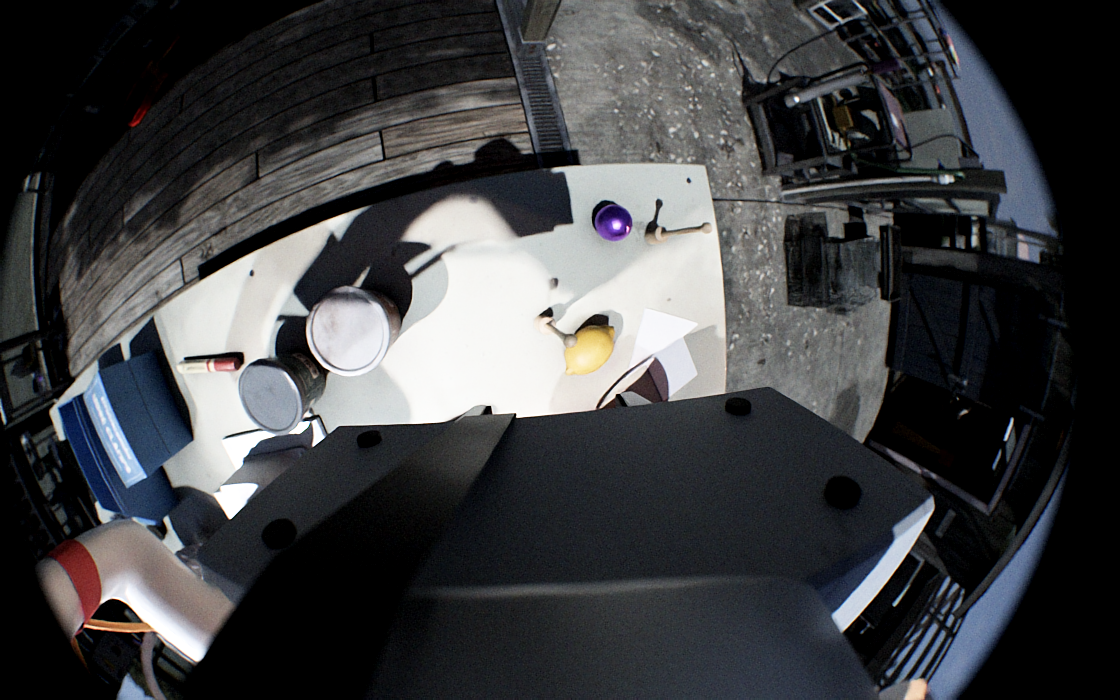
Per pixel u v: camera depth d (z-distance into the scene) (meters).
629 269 0.359
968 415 1.665
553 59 0.936
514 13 0.830
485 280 0.331
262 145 0.786
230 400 0.295
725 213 1.270
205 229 0.808
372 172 0.950
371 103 0.866
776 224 1.348
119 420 0.154
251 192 0.835
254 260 0.264
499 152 1.027
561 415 0.069
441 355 0.342
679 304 0.385
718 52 1.007
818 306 1.275
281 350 0.299
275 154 0.818
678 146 1.140
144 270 0.724
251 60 0.597
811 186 1.079
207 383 0.280
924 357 1.559
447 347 0.341
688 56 1.002
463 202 0.303
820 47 1.030
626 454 0.051
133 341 0.223
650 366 0.398
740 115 1.139
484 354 0.352
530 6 0.619
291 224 0.926
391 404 0.345
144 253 0.701
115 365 0.161
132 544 0.073
